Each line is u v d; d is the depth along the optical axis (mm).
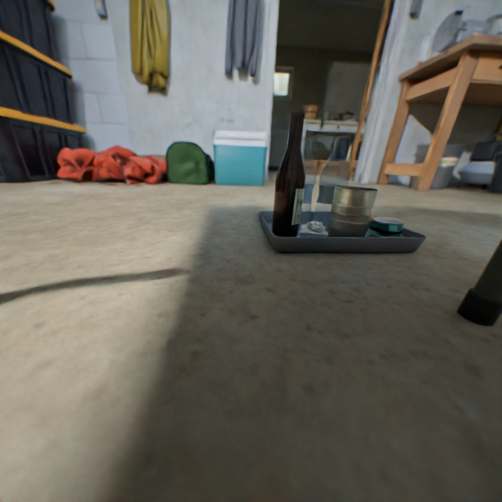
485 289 217
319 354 183
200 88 1670
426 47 1514
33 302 235
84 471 110
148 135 1780
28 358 170
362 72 4595
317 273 319
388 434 130
